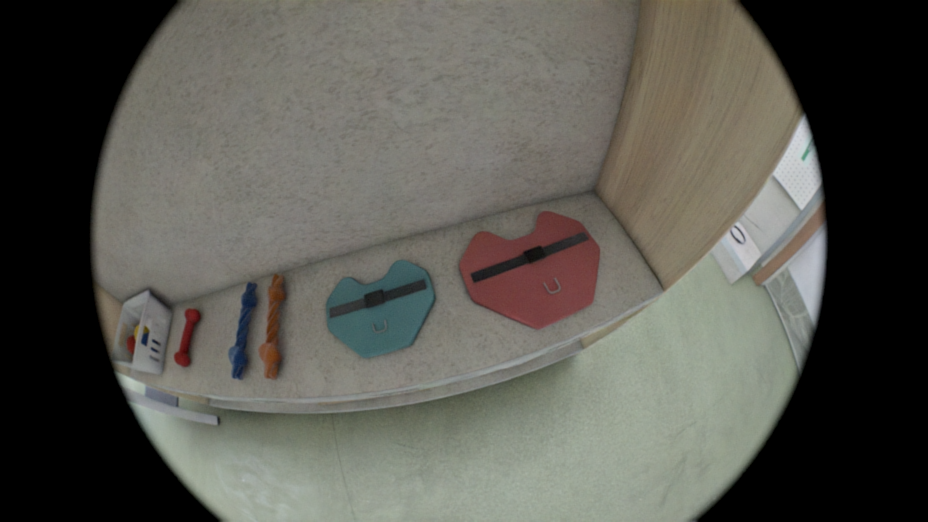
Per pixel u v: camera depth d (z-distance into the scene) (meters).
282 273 0.392
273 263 0.372
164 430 0.403
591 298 0.303
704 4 0.084
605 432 0.537
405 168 0.310
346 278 0.361
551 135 0.320
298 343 0.310
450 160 0.318
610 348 0.705
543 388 0.666
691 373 0.566
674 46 0.157
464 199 0.381
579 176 0.401
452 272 0.365
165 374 0.241
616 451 0.487
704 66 0.134
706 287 0.748
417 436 0.608
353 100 0.221
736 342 0.559
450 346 0.299
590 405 0.604
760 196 0.595
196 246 0.278
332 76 0.194
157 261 0.254
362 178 0.302
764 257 0.594
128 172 0.125
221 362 0.282
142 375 0.216
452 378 0.275
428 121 0.266
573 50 0.221
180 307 0.354
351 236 0.378
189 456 0.378
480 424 0.621
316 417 0.639
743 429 0.318
